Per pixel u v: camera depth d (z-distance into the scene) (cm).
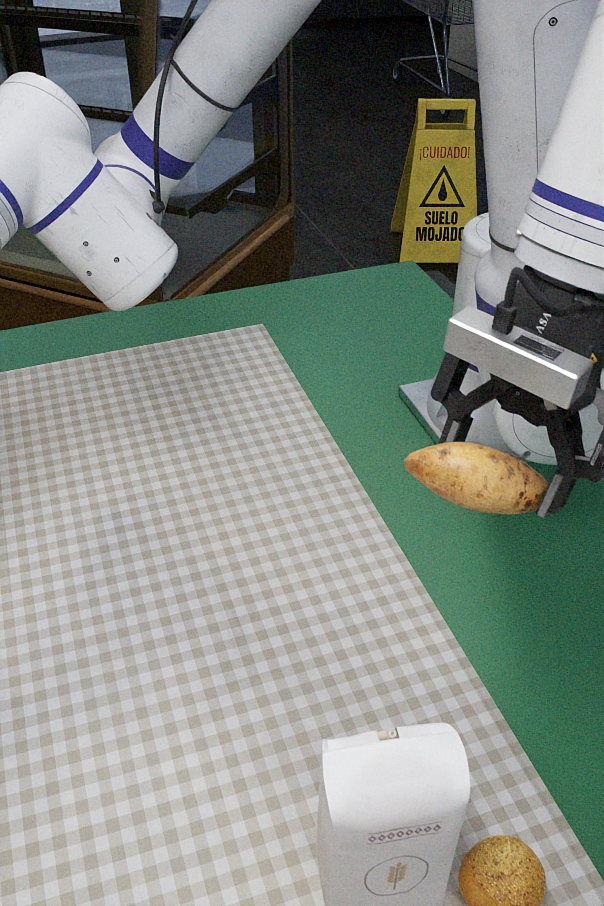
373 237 335.1
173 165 88.1
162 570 98.8
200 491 109.9
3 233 73.7
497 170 76.0
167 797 76.3
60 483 111.3
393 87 508.6
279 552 101.1
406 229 303.1
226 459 115.1
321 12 647.7
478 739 80.9
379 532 103.7
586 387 54.3
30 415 123.4
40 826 74.0
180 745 80.6
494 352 50.0
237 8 78.1
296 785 77.2
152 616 93.3
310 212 355.3
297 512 106.6
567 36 65.5
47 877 70.4
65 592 96.1
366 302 150.0
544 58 66.7
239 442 118.0
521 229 52.2
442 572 98.5
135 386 129.2
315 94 496.7
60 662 88.4
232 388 128.6
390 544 102.0
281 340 139.9
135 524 105.0
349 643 90.3
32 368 133.5
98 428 120.8
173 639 90.8
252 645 90.1
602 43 45.4
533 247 51.1
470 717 82.8
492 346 49.9
